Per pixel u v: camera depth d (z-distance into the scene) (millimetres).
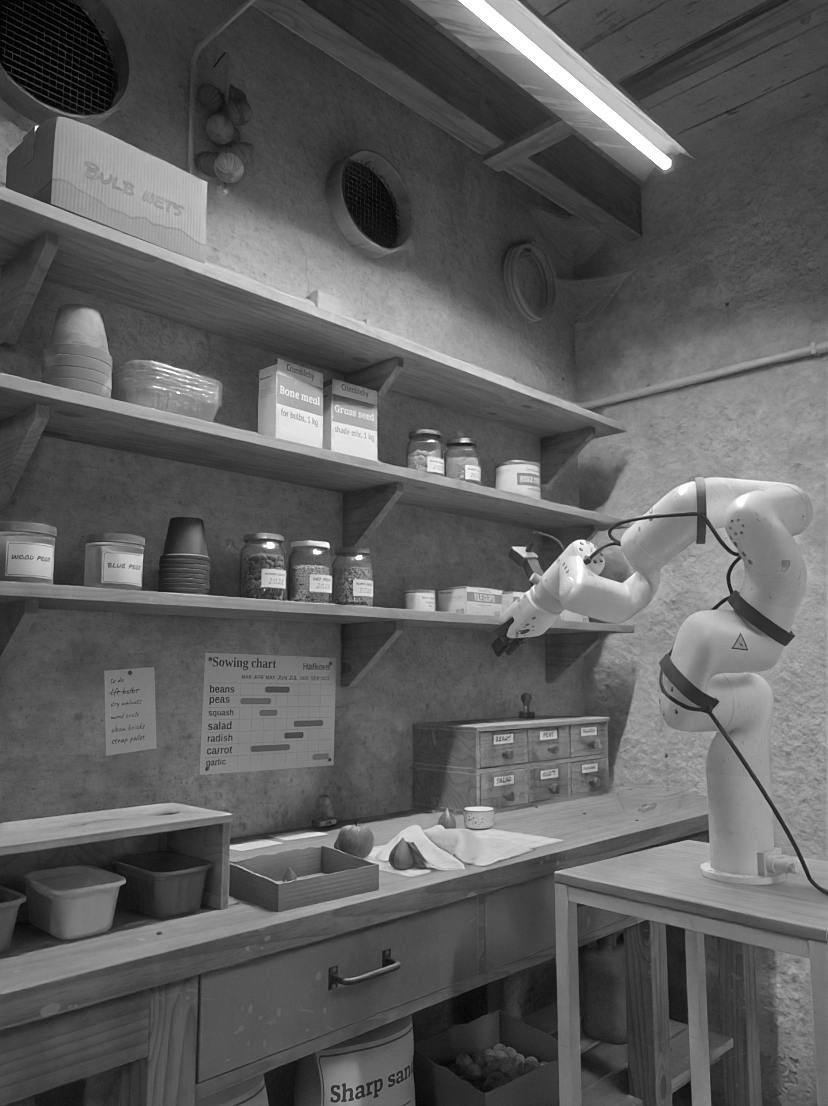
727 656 1282
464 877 1484
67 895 1123
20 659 1560
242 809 1862
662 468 2710
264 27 2112
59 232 1473
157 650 1754
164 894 1221
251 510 1952
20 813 1535
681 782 2571
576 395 2960
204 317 1827
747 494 1276
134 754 1698
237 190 2007
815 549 2367
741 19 1882
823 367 2397
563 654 2636
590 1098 1921
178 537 1639
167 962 1083
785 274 2496
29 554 1397
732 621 1295
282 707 1960
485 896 1560
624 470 2804
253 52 2080
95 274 1629
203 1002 1144
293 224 2120
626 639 2742
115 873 1319
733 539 1273
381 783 2156
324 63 2247
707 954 2469
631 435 2798
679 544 1382
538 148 2318
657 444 2730
